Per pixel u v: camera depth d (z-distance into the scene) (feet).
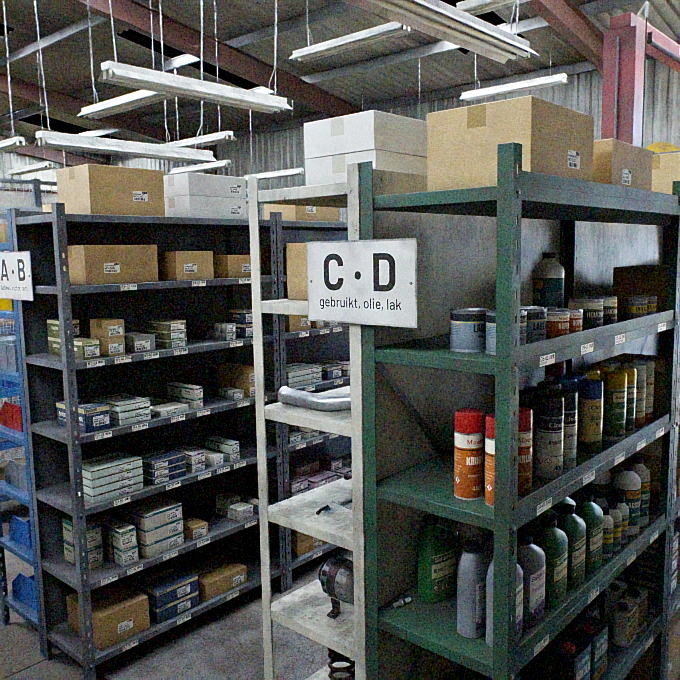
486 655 5.130
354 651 5.919
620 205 5.945
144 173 9.612
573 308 5.897
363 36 22.539
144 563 9.930
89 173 9.016
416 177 5.909
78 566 9.198
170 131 51.095
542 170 5.077
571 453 5.853
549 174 5.169
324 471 13.237
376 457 5.759
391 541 6.000
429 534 5.833
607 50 19.341
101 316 10.538
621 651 7.185
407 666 6.320
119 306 10.754
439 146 5.412
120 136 56.800
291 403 6.440
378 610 5.803
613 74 19.301
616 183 6.169
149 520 10.055
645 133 32.947
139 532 10.129
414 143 6.376
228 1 31.303
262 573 6.622
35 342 9.807
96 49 38.352
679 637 8.733
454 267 6.451
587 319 6.019
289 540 12.110
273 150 49.716
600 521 6.428
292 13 31.935
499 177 4.544
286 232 13.303
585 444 6.309
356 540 5.749
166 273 10.274
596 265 8.972
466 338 5.152
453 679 6.768
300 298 6.375
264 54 36.958
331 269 5.574
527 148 4.935
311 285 5.742
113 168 9.262
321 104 40.235
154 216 9.665
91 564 9.758
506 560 4.810
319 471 13.242
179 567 11.068
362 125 6.018
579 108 34.910
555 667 6.372
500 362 4.681
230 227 11.626
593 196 5.500
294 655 10.177
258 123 49.700
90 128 54.902
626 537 6.999
